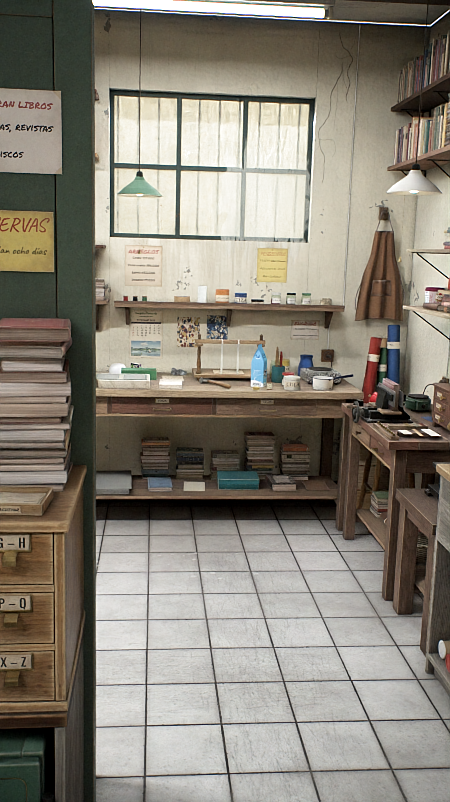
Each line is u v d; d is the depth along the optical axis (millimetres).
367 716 3019
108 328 5314
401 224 5343
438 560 3245
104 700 3076
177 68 5040
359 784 2633
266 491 5119
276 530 5000
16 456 1660
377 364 5275
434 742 2872
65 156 1761
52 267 1801
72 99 1740
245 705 3067
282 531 4985
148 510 5316
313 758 2760
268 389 4811
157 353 5371
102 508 5332
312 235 5308
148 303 5130
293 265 5336
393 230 5347
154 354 5371
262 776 2658
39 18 1705
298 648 3518
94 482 1934
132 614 3800
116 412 4765
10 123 1736
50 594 1525
